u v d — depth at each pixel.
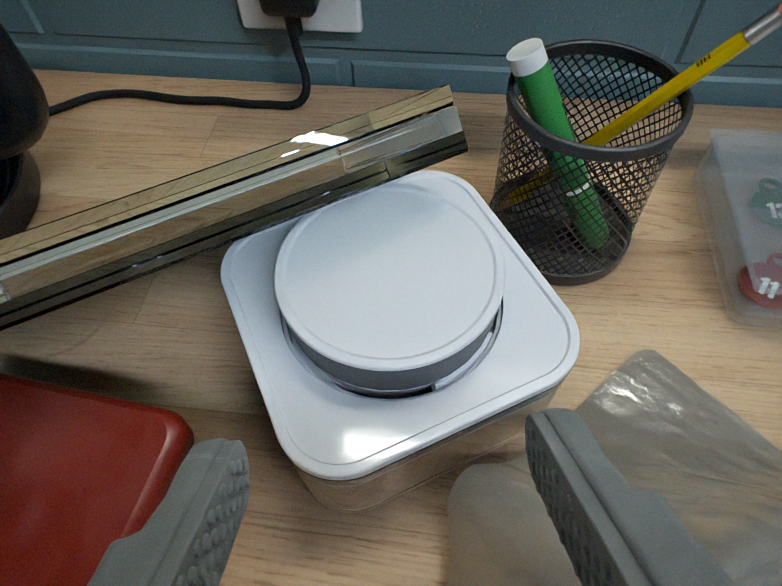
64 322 0.315
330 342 0.209
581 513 0.099
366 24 0.395
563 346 0.230
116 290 0.326
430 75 0.421
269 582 0.237
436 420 0.213
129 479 0.197
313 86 0.431
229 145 0.395
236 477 0.128
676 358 0.291
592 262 0.324
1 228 0.335
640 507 0.095
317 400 0.219
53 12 0.419
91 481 0.197
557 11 0.372
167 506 0.108
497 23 0.383
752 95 0.403
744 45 0.233
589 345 0.296
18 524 0.189
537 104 0.263
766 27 0.226
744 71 0.392
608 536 0.090
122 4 0.407
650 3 0.360
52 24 0.428
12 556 0.184
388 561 0.240
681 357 0.291
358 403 0.218
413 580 0.236
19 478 0.198
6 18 0.428
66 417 0.210
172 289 0.325
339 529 0.248
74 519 0.190
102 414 0.211
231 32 0.414
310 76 0.435
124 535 0.186
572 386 0.284
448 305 0.216
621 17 0.370
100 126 0.411
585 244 0.322
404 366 0.201
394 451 0.206
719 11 0.359
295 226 0.241
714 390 0.280
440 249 0.232
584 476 0.106
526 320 0.237
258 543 0.246
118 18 0.416
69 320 0.315
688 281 0.318
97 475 0.198
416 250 0.232
